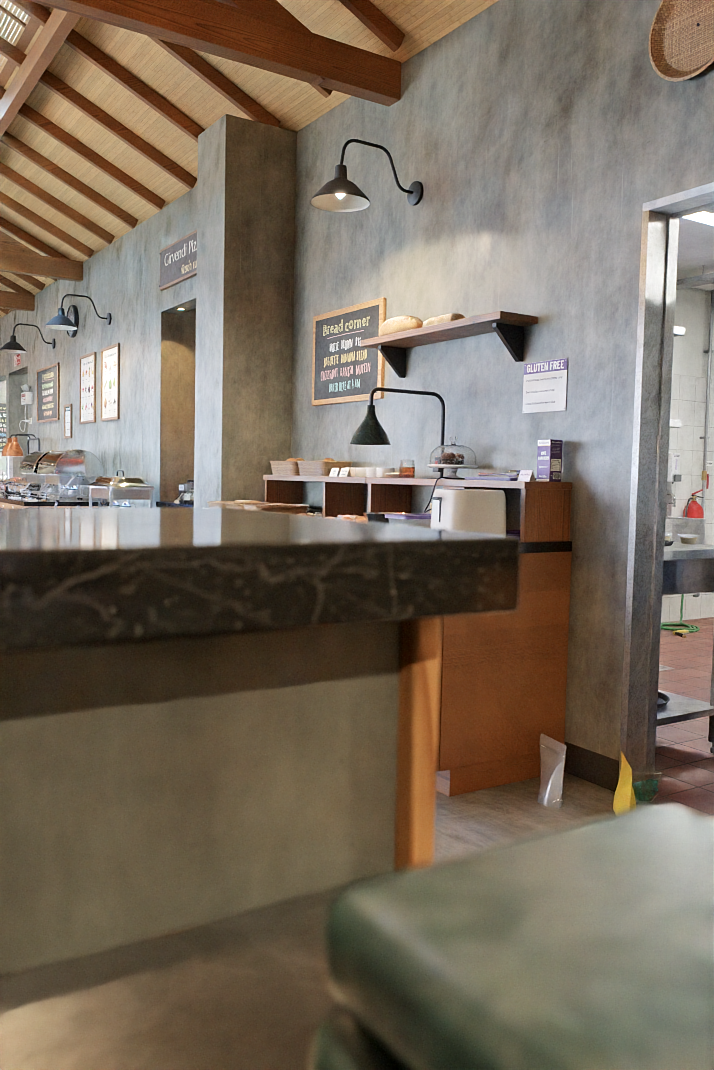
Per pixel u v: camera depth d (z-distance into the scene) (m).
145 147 5.984
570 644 3.427
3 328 11.744
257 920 0.460
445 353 4.049
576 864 0.238
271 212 5.129
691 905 0.216
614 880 0.229
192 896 0.454
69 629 0.346
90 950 0.427
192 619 0.374
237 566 0.383
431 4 3.882
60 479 7.544
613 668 3.250
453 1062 0.177
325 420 4.959
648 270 3.097
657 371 3.157
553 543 3.353
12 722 0.401
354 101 4.659
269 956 0.426
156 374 6.924
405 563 0.431
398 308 4.353
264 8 3.911
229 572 0.381
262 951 0.430
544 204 3.508
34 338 10.292
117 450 7.770
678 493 7.234
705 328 7.281
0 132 6.267
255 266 5.098
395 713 0.516
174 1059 0.350
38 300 10.103
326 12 4.179
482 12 3.800
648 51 3.077
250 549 0.386
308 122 5.060
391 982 0.197
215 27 3.787
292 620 0.400
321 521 0.581
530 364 3.582
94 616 0.351
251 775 0.468
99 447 8.216
